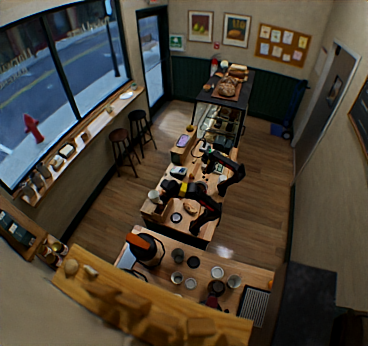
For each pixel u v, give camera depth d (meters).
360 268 0.827
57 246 1.021
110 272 0.733
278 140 3.480
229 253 2.211
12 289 0.333
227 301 1.122
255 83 3.397
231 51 3.102
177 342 0.565
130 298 0.550
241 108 1.661
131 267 1.278
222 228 2.421
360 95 1.195
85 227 2.436
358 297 0.737
